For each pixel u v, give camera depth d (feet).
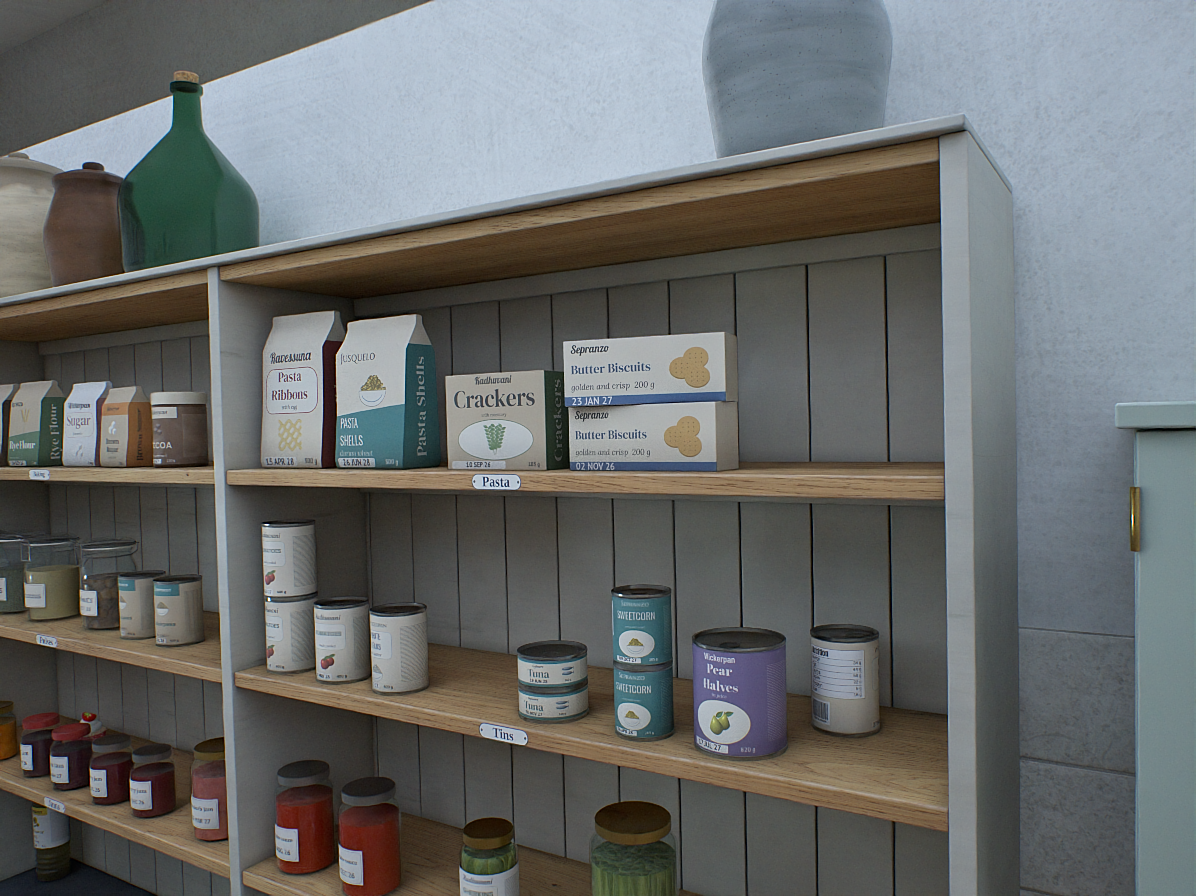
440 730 4.904
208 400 5.866
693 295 4.022
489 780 4.736
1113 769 3.252
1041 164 3.318
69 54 6.693
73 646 5.173
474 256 3.909
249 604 4.486
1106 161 3.207
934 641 3.530
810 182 2.825
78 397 5.386
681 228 3.449
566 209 3.295
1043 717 3.367
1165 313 3.130
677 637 4.126
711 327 3.982
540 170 4.492
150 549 6.266
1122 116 3.176
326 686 4.121
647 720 3.304
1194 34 3.054
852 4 2.955
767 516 3.876
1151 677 2.290
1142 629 2.298
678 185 3.055
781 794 2.936
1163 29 3.101
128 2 6.278
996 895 2.914
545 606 4.506
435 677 4.231
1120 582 3.231
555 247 3.757
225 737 4.437
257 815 4.512
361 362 4.082
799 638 3.819
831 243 3.649
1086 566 3.287
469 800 4.813
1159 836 2.292
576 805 4.450
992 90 3.396
